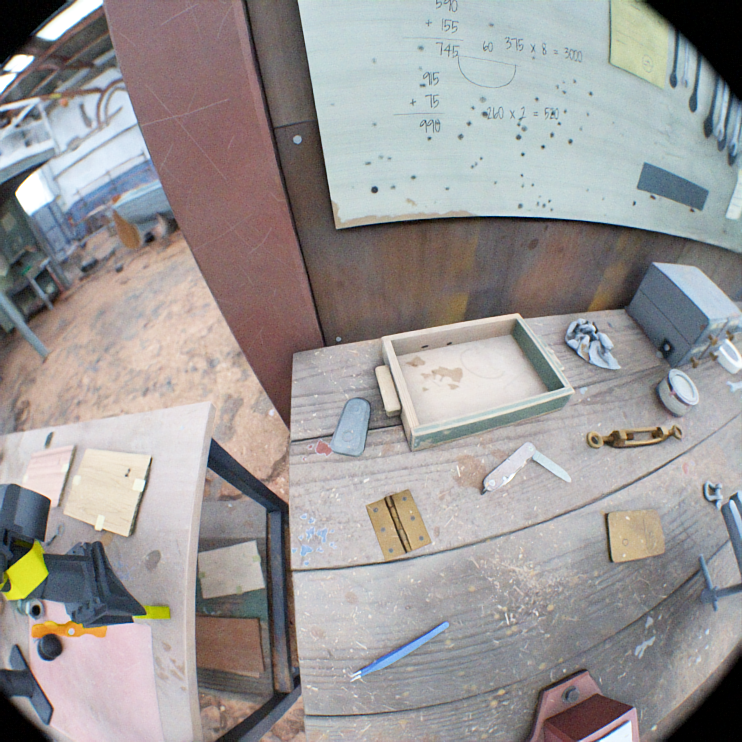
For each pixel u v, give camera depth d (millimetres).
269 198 318
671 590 182
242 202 315
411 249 432
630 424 348
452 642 229
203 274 386
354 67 209
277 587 787
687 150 211
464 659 214
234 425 1474
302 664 228
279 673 603
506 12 139
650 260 445
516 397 404
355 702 196
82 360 2130
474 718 165
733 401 308
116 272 3503
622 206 335
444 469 362
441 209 360
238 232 346
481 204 354
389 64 208
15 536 142
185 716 198
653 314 423
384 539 313
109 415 1627
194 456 479
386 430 409
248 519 926
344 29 172
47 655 182
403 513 330
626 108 200
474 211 363
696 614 141
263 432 1429
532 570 262
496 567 274
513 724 149
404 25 169
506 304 539
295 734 566
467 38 176
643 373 402
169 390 1698
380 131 273
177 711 201
